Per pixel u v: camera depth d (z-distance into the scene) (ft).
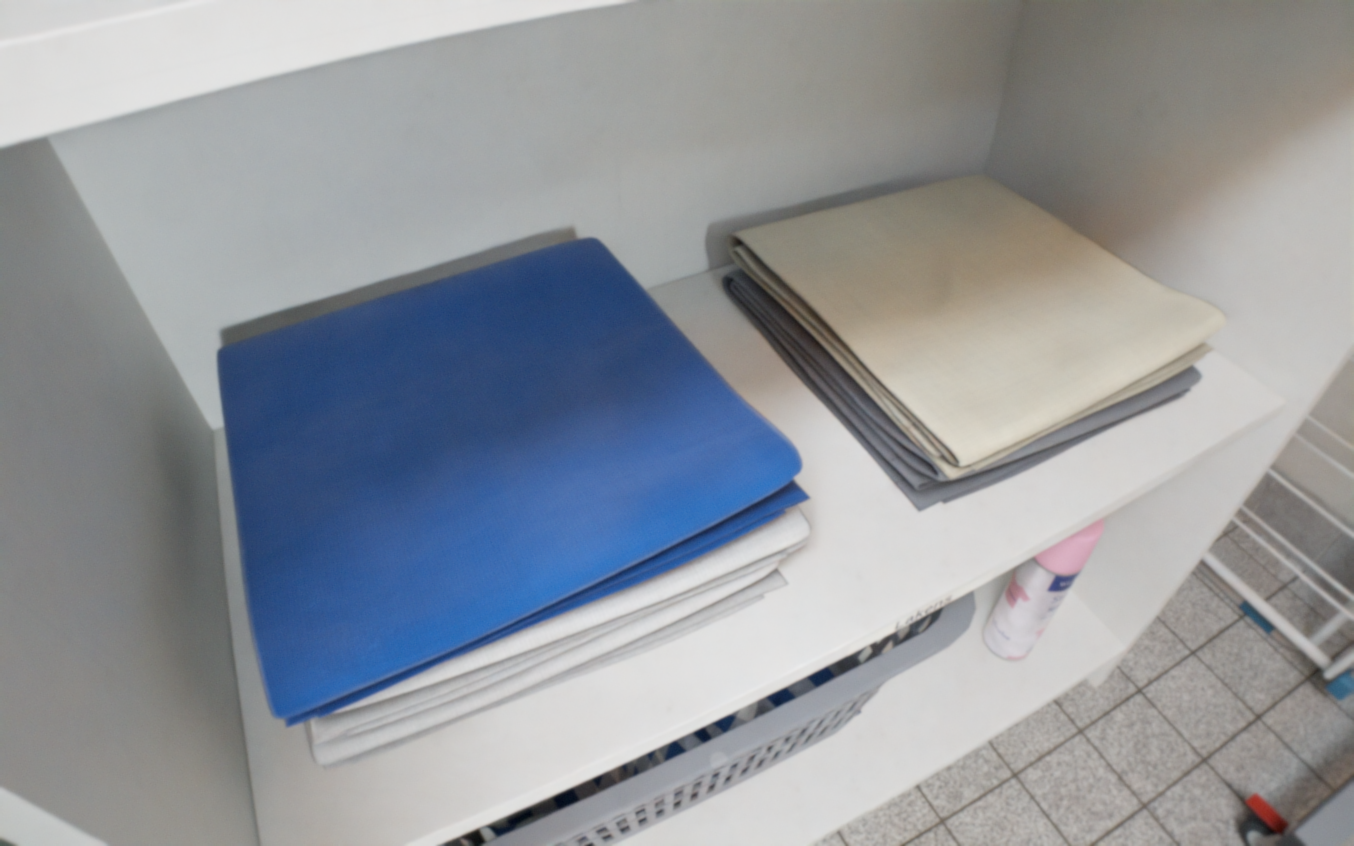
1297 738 2.647
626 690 1.358
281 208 1.620
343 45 0.438
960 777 2.656
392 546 1.213
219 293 1.674
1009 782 2.628
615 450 1.346
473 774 1.253
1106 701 2.818
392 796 1.226
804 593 1.488
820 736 2.377
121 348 1.390
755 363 1.975
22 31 0.370
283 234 1.659
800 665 1.379
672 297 2.191
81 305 1.248
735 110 1.972
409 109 1.611
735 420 1.352
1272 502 3.237
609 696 1.350
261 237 1.640
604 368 1.521
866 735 2.477
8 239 1.036
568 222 1.977
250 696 1.357
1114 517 2.514
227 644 1.418
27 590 0.799
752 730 1.776
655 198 2.045
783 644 1.411
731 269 2.282
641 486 1.247
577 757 1.272
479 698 1.273
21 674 0.732
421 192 1.747
